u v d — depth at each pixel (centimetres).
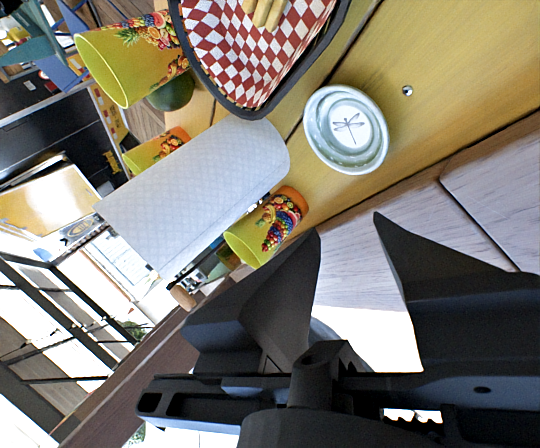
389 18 19.7
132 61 29.2
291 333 11.2
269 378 8.0
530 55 16.2
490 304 5.9
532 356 5.1
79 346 441.0
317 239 15.1
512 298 5.7
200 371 9.8
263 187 37.2
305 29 24.2
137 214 27.9
